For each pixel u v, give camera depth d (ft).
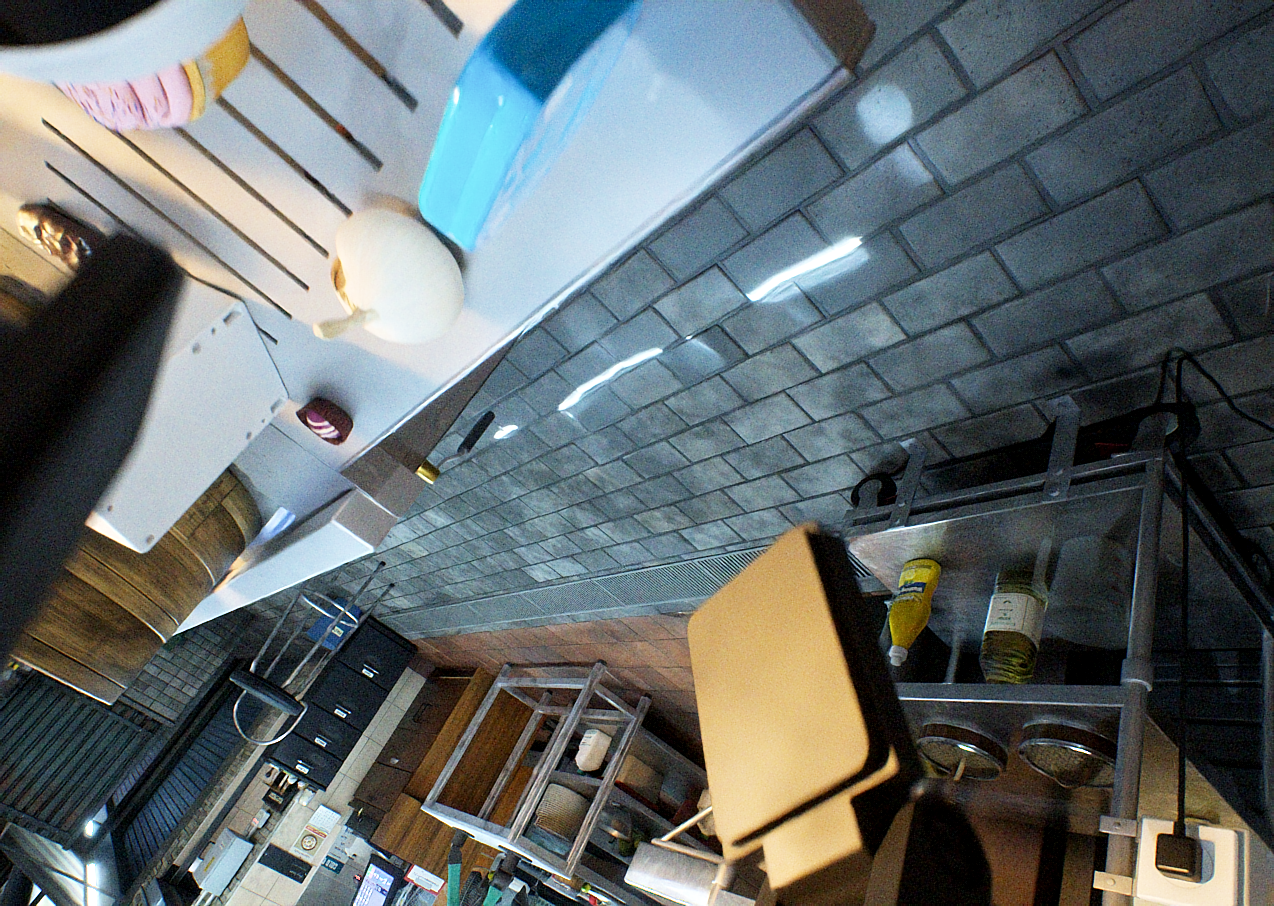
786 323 4.690
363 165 1.027
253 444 2.114
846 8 0.681
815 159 3.762
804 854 0.302
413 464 2.183
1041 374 4.183
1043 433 4.507
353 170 1.044
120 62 0.571
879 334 4.454
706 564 7.676
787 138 3.747
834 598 0.340
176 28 0.566
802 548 0.360
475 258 1.081
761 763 0.332
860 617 0.334
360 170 1.038
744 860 0.337
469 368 1.320
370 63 2.377
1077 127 3.159
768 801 0.320
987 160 3.418
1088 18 2.859
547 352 5.998
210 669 21.742
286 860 14.824
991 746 3.727
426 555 11.335
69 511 0.226
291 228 1.219
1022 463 4.771
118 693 2.419
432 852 13.764
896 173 3.641
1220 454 4.108
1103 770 3.291
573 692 13.896
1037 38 2.969
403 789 14.118
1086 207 3.389
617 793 11.773
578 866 11.032
